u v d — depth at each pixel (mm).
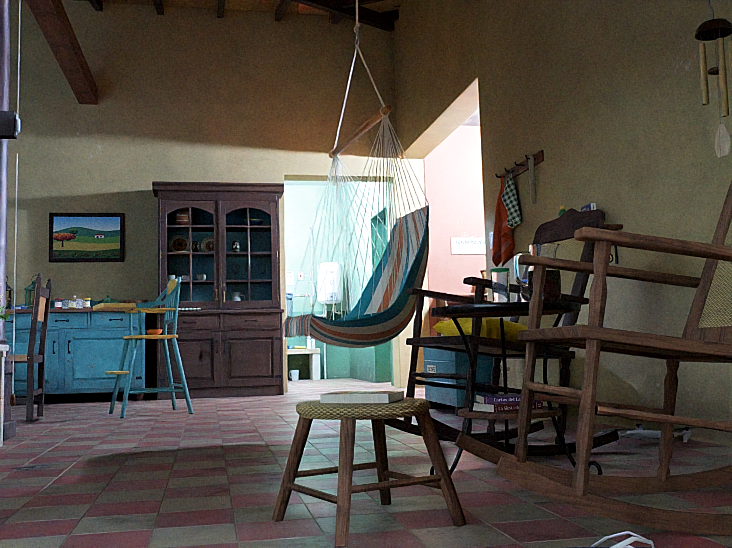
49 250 7733
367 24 8286
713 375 3238
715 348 1750
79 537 1868
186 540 1809
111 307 5430
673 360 2264
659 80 3609
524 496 2221
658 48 3615
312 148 8396
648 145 3702
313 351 11031
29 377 5331
